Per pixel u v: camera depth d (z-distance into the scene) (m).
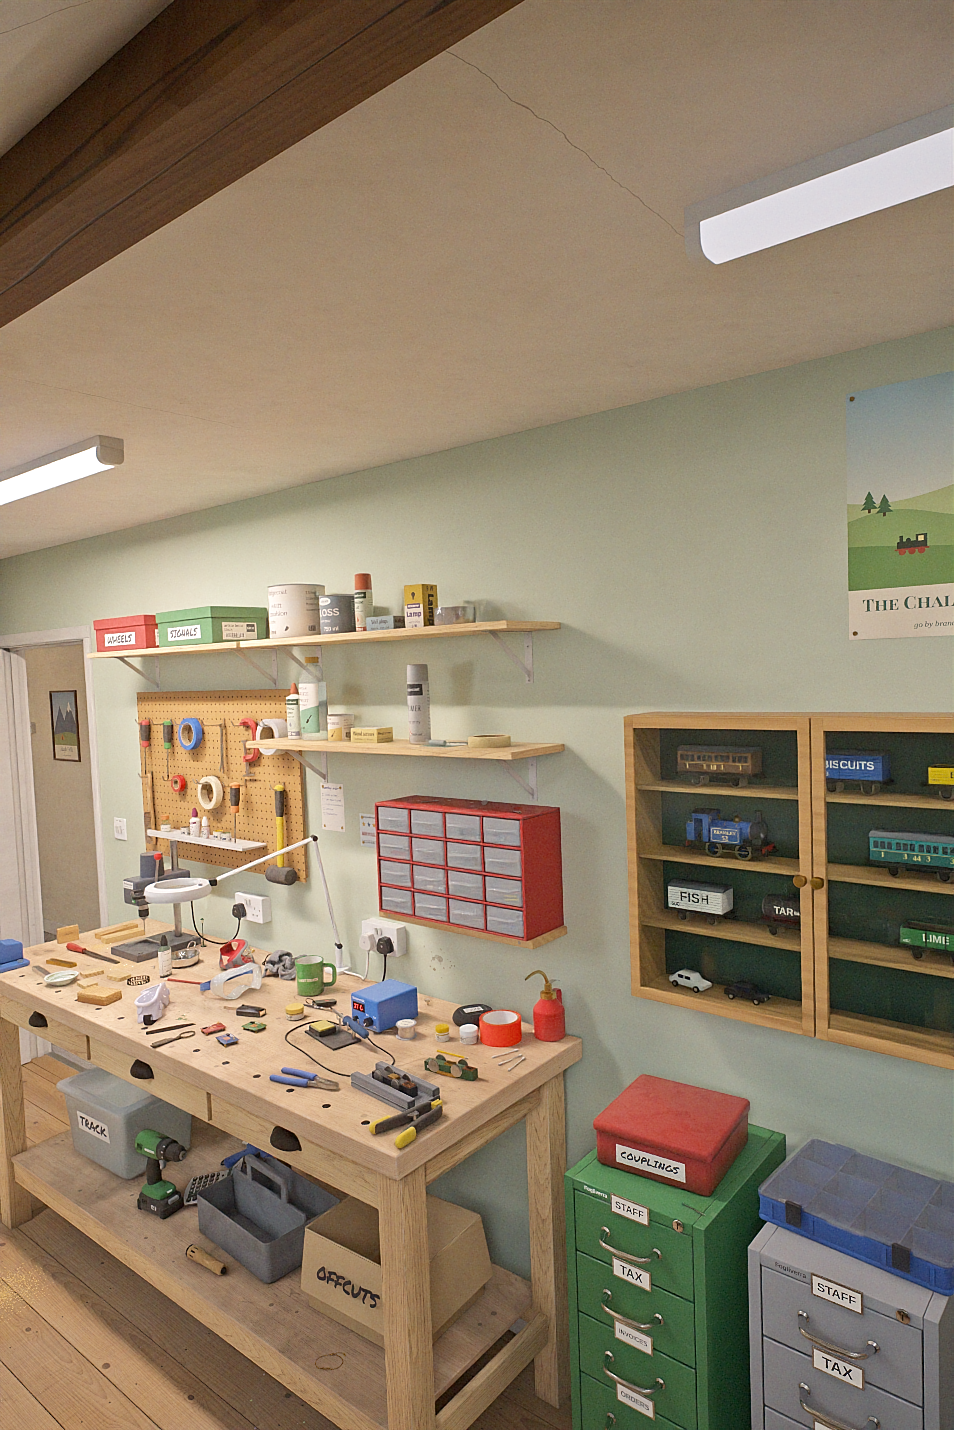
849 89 0.922
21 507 2.940
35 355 1.583
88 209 0.853
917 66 0.890
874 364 1.695
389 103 0.916
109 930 3.220
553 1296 2.163
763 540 1.853
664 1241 1.644
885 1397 1.407
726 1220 1.666
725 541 1.906
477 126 0.961
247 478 2.636
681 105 0.938
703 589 1.945
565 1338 2.199
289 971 2.693
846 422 1.733
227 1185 2.610
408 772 2.553
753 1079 1.949
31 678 6.423
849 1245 1.507
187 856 3.271
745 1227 1.735
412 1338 1.774
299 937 2.920
